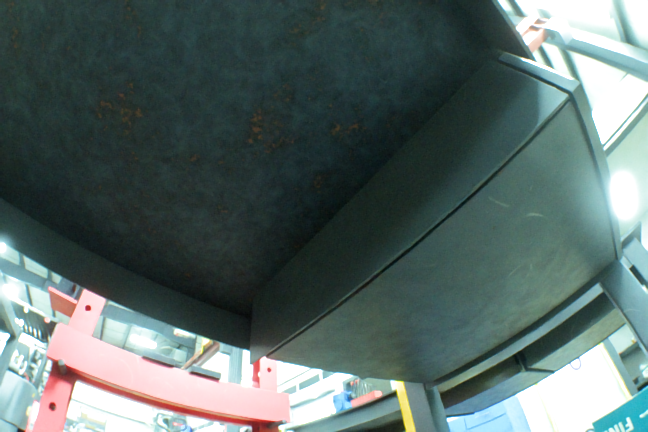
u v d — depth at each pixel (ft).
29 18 0.600
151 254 1.450
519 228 1.041
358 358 1.575
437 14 0.896
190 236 1.403
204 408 2.468
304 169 1.252
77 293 2.377
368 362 1.637
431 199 0.962
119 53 0.815
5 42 0.608
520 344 2.710
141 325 37.178
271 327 1.416
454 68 1.035
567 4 10.452
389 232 1.058
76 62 0.783
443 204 0.907
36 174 1.019
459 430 7.549
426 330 1.460
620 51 8.190
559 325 2.695
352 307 1.207
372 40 0.946
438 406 2.177
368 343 1.457
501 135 0.824
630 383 5.140
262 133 1.124
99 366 2.002
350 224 1.288
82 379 2.040
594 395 5.934
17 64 0.688
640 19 6.570
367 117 1.137
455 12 0.892
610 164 10.526
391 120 1.156
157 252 1.445
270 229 1.438
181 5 0.768
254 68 0.960
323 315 1.240
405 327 1.396
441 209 0.905
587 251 1.276
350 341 1.415
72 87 0.837
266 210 1.362
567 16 11.262
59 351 1.781
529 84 0.798
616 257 1.418
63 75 0.795
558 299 1.588
